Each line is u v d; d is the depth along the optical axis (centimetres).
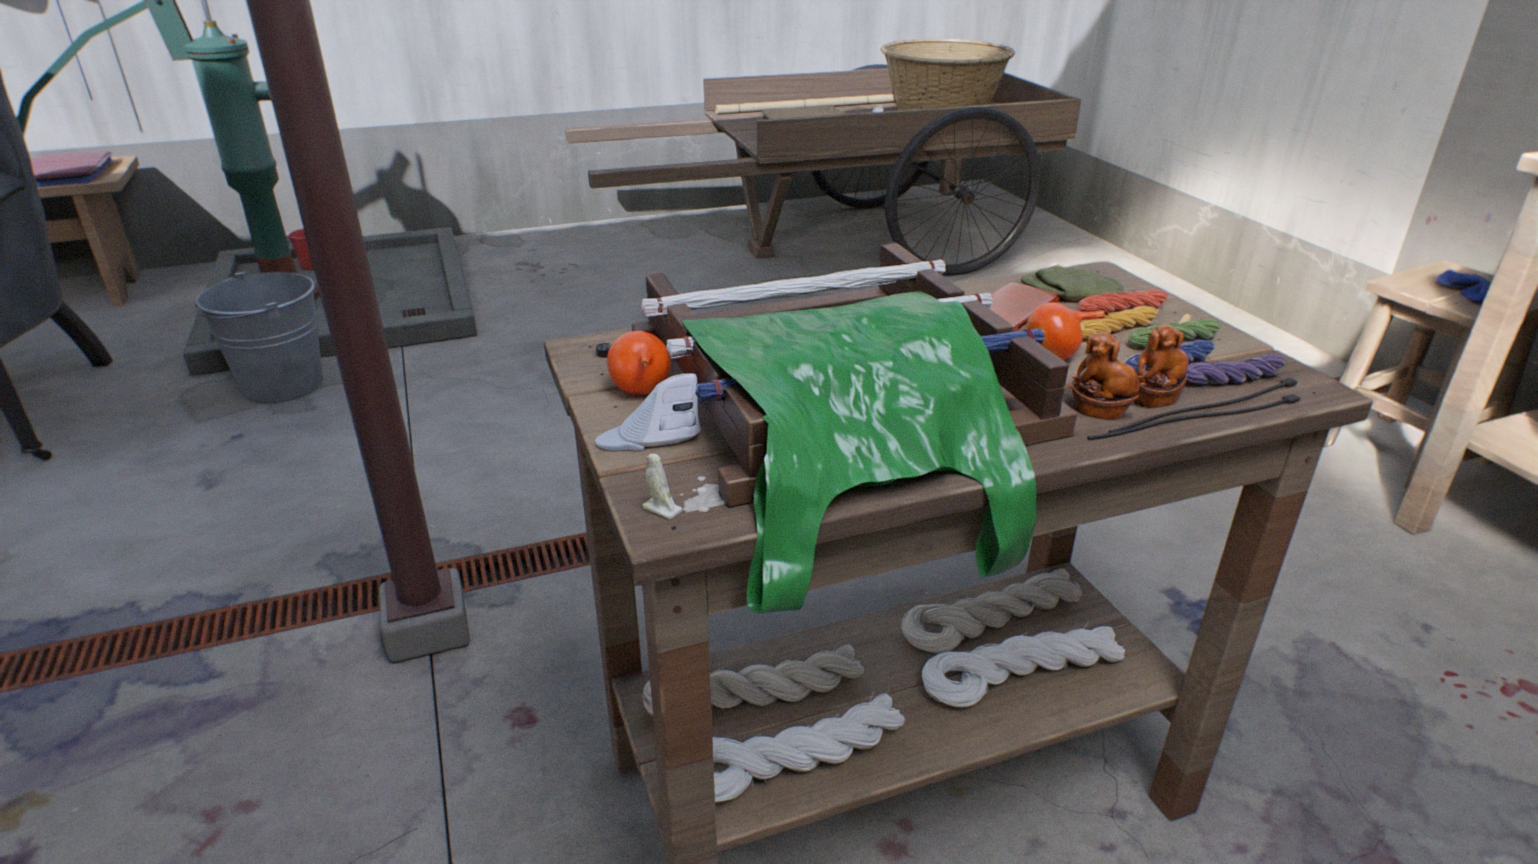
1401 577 204.5
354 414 159.7
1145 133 356.4
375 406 158.9
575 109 382.5
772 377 96.5
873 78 389.7
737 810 127.3
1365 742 165.8
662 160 404.8
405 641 178.9
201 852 146.3
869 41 411.6
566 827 150.4
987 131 336.1
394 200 375.1
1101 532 217.8
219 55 277.8
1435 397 268.8
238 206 356.9
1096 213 390.2
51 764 160.4
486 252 373.0
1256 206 314.9
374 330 153.9
